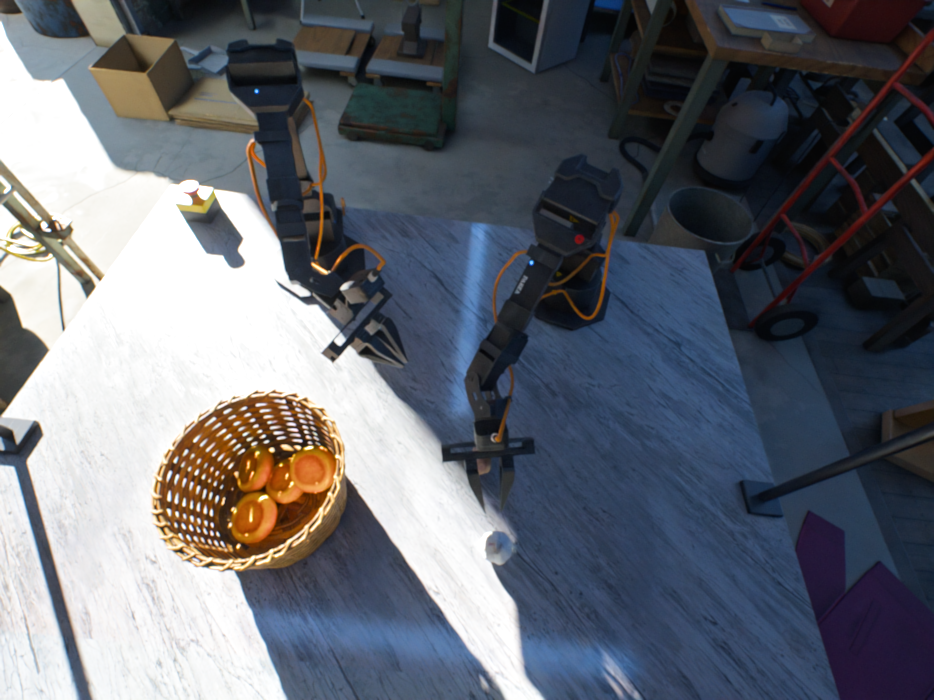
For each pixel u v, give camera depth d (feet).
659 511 2.512
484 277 3.394
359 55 9.146
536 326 3.172
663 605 2.250
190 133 7.863
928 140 7.397
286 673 1.980
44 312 5.593
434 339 3.040
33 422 2.472
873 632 4.318
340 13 11.032
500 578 2.259
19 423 2.460
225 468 2.339
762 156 7.519
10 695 1.867
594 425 2.777
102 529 2.239
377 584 2.201
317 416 2.165
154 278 3.138
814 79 9.352
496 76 9.889
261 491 2.380
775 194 8.249
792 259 7.089
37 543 2.182
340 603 2.144
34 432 2.478
